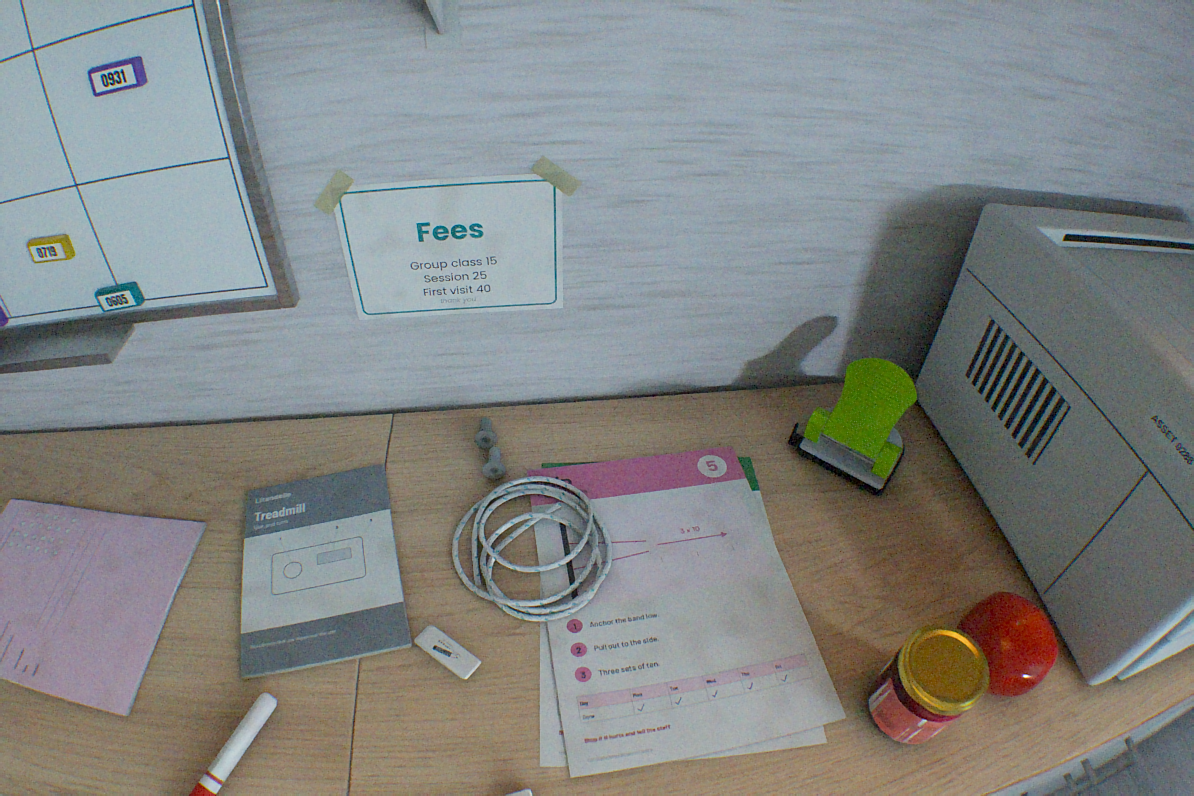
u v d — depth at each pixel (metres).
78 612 0.461
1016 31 0.475
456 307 0.623
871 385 0.597
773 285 0.648
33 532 0.522
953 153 0.560
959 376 0.611
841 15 0.467
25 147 0.426
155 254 0.522
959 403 0.613
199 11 0.393
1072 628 0.438
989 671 0.403
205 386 0.649
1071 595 0.443
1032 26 0.471
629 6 0.453
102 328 0.556
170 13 0.388
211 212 0.506
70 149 0.439
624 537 0.563
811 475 0.622
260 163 0.491
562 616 0.497
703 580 0.527
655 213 0.580
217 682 0.435
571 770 0.401
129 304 0.537
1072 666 0.436
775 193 0.577
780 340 0.699
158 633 0.460
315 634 0.472
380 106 0.483
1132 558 0.378
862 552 0.547
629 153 0.538
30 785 0.332
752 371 0.726
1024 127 0.543
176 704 0.415
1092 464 0.427
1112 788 0.852
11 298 0.519
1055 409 0.470
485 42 0.460
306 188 0.521
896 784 0.381
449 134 0.508
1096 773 0.906
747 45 0.481
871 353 0.729
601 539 0.561
